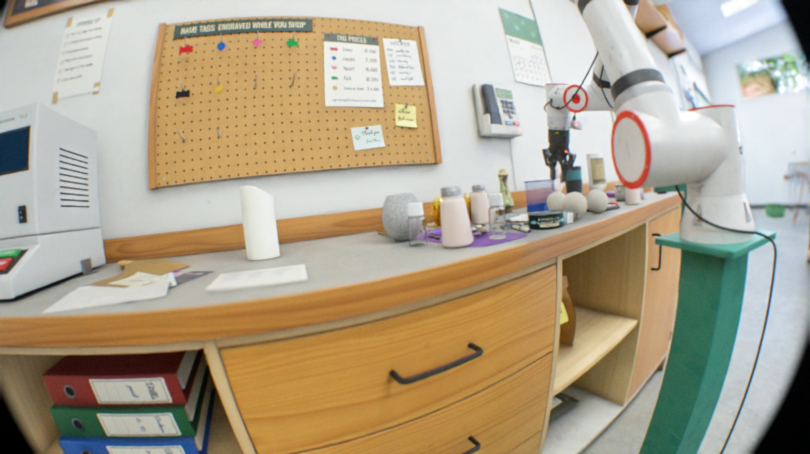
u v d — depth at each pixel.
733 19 2.677
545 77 1.361
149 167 0.691
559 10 1.495
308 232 0.895
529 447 0.559
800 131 2.413
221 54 0.776
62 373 0.257
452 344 0.458
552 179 0.954
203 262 0.617
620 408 0.798
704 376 0.290
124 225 0.675
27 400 0.217
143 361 0.363
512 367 0.515
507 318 0.506
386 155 0.991
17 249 0.279
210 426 0.428
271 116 0.846
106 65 0.627
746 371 0.680
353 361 0.393
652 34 2.154
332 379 0.380
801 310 0.749
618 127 0.386
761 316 0.948
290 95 0.868
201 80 0.755
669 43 2.310
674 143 0.300
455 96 1.132
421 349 0.435
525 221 0.775
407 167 1.045
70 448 0.215
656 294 0.852
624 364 0.830
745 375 0.664
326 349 0.379
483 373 0.486
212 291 0.369
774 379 0.531
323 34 0.906
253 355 0.339
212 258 0.670
